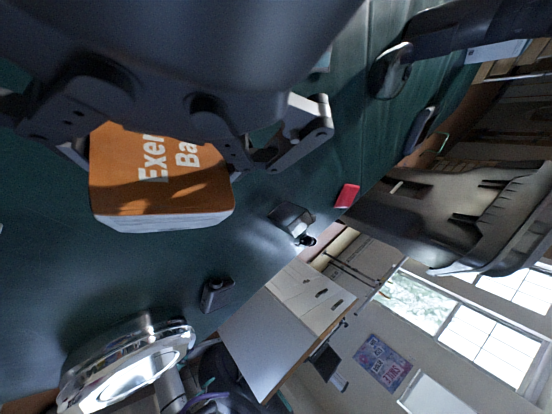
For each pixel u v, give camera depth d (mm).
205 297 418
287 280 1213
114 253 252
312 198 529
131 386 311
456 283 2482
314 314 948
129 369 277
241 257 463
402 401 1967
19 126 64
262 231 459
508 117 4214
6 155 150
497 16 294
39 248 197
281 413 1423
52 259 210
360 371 2219
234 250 427
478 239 782
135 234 256
